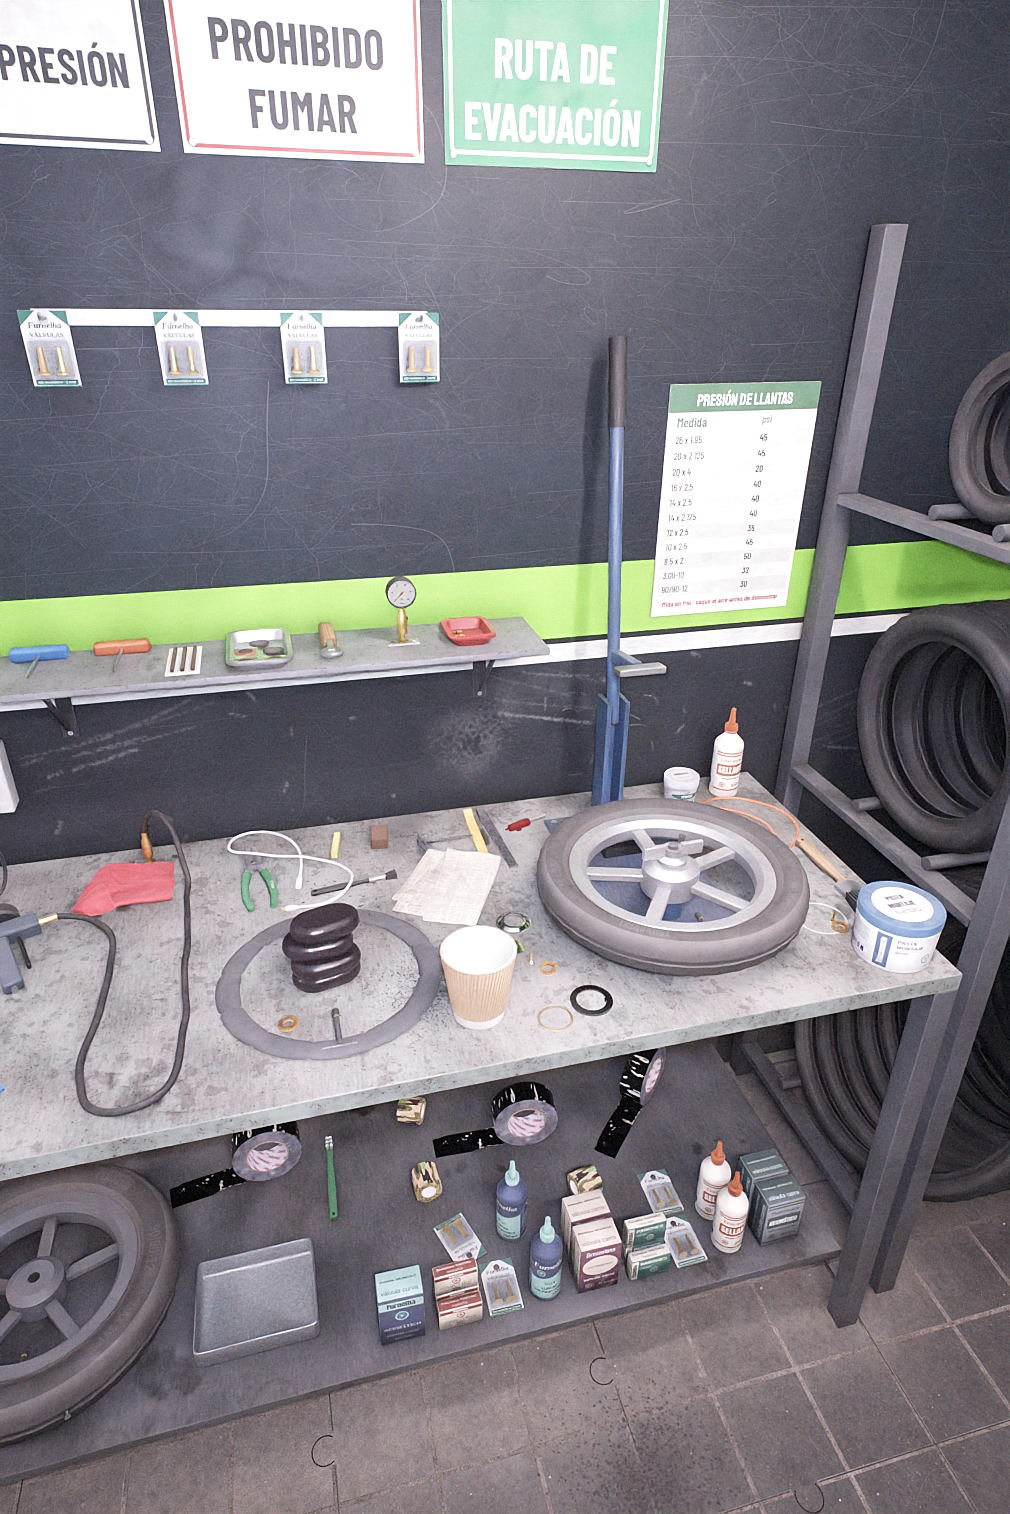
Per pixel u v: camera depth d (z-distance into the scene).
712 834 1.514
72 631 1.432
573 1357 1.677
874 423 1.623
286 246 1.273
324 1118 1.932
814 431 1.601
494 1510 1.470
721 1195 1.640
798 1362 1.674
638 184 1.352
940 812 1.592
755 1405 1.609
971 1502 1.489
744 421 1.555
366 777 1.683
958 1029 1.467
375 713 1.629
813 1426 1.581
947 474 1.708
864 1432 1.574
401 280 1.329
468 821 1.705
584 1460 1.533
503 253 1.347
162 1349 1.515
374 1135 1.893
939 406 1.641
